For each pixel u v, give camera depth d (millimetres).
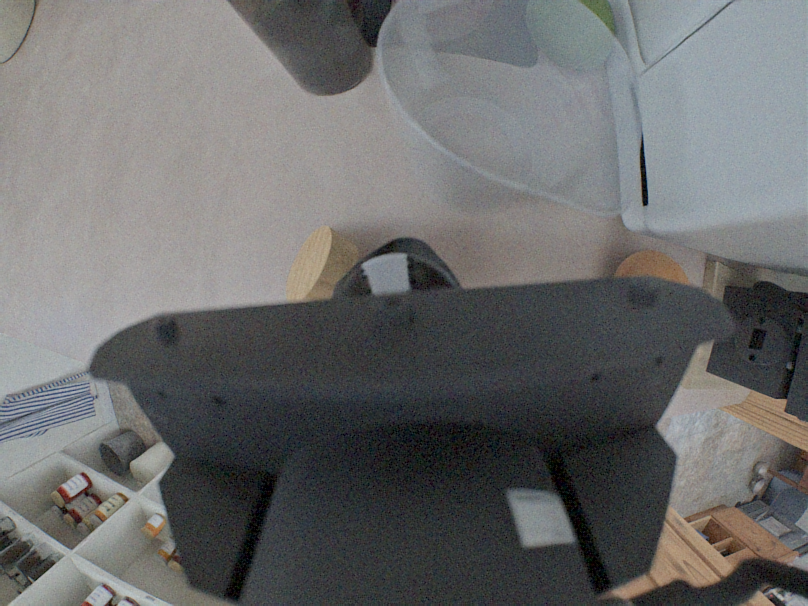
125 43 158
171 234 183
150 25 156
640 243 172
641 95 110
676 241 127
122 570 603
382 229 178
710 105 69
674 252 170
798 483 902
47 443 772
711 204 80
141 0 151
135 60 161
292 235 180
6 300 203
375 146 172
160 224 182
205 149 174
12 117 169
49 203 183
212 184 177
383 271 80
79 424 979
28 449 675
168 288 188
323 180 175
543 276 178
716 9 54
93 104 167
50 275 193
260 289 185
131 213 181
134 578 605
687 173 91
